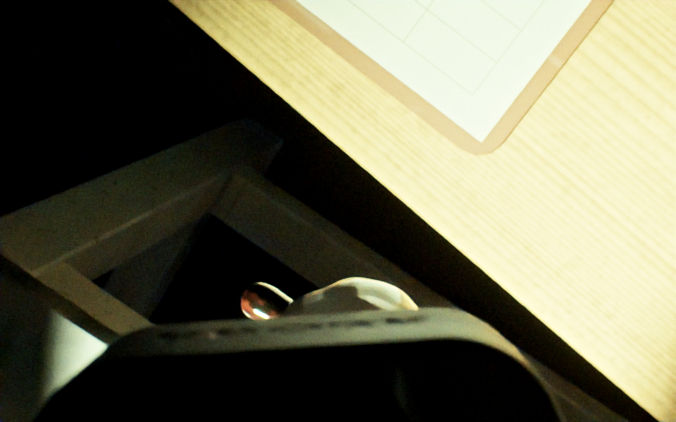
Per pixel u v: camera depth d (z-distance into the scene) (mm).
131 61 1205
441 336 120
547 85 571
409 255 1182
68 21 1211
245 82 1186
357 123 594
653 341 583
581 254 583
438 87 579
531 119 578
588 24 563
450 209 592
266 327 135
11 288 660
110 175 843
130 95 1211
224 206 989
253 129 1098
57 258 704
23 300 660
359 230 1188
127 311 700
